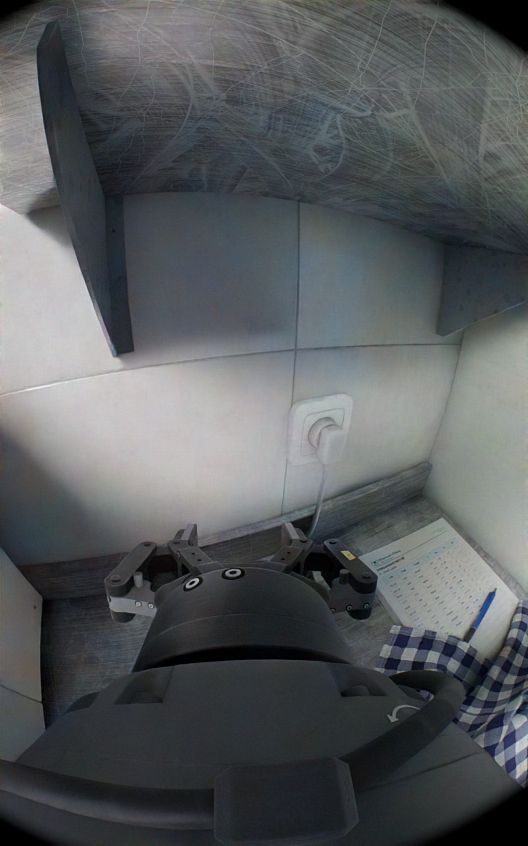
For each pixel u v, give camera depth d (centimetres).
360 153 9.8
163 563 16.7
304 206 21.8
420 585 31.3
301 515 38.8
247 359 27.3
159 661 5.5
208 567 13.0
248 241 22.1
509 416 31.2
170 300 22.5
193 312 23.6
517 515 29.9
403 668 21.8
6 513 25.2
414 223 21.8
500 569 30.7
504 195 8.3
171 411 27.0
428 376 38.0
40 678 18.8
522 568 27.5
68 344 21.0
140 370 24.3
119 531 31.5
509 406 31.0
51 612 29.0
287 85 5.0
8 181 8.5
